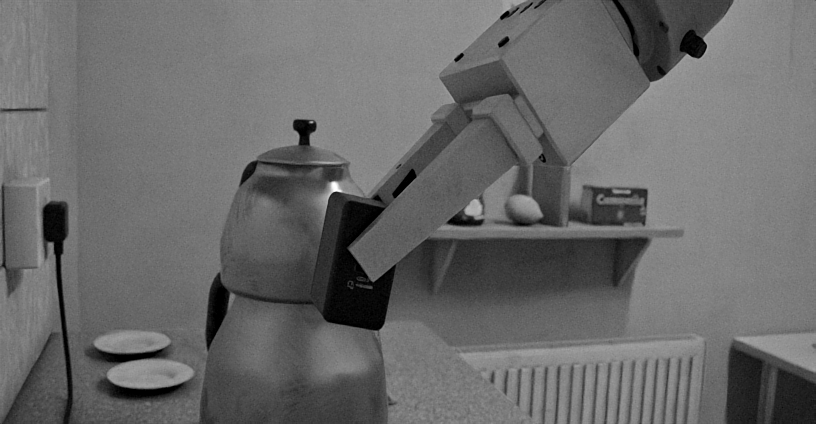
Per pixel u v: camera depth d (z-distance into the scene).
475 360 1.668
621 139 1.820
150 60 1.496
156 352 1.074
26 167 0.936
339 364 0.646
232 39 1.537
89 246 1.505
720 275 1.953
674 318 1.927
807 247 2.028
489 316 1.776
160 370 0.975
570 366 1.739
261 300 0.640
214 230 1.572
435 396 0.955
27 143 0.942
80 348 1.073
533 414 1.720
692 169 1.889
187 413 0.865
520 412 0.913
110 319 1.533
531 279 1.795
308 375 0.632
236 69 1.546
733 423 2.026
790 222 2.000
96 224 1.504
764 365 1.928
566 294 1.827
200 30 1.517
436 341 1.192
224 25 1.529
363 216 0.362
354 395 0.652
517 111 0.347
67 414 0.826
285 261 0.627
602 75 0.359
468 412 0.907
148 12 1.484
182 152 1.535
